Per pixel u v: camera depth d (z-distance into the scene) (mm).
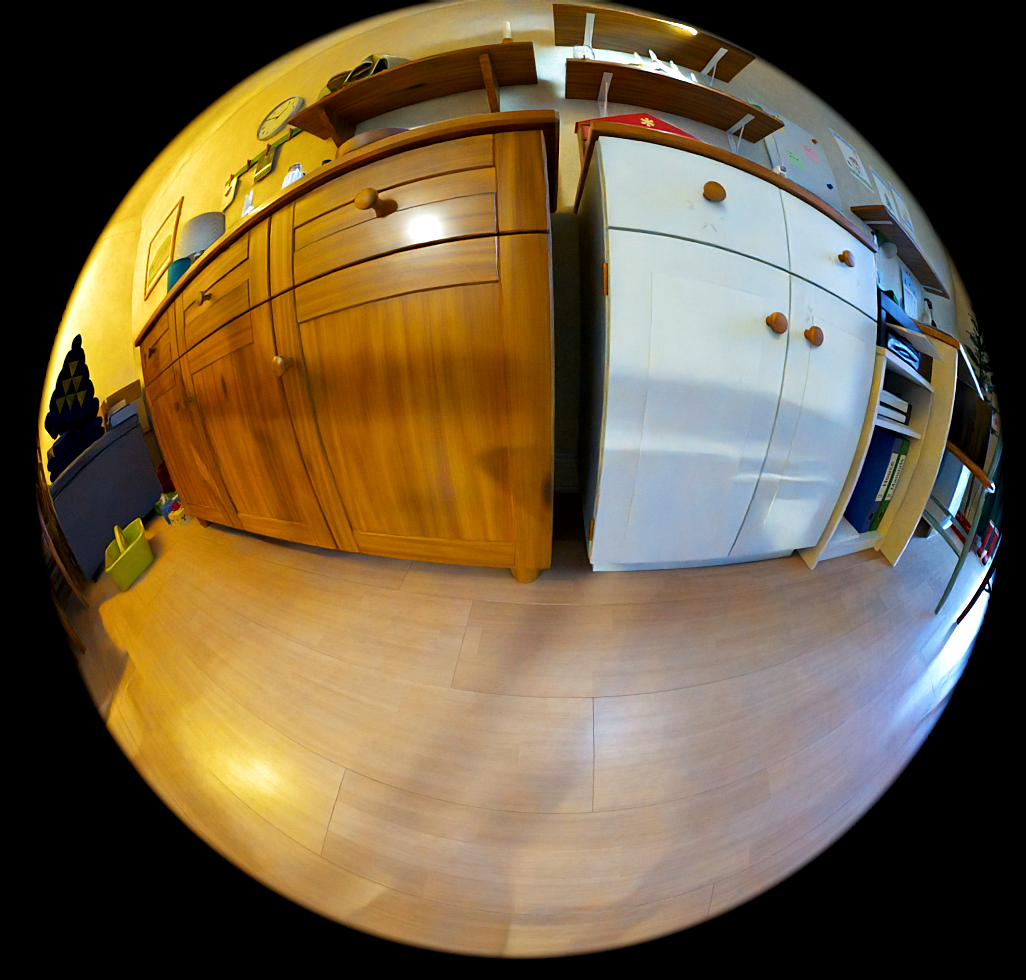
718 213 239
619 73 182
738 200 218
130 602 302
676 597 533
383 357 377
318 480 488
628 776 251
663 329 339
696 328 330
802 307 274
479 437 425
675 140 180
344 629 482
